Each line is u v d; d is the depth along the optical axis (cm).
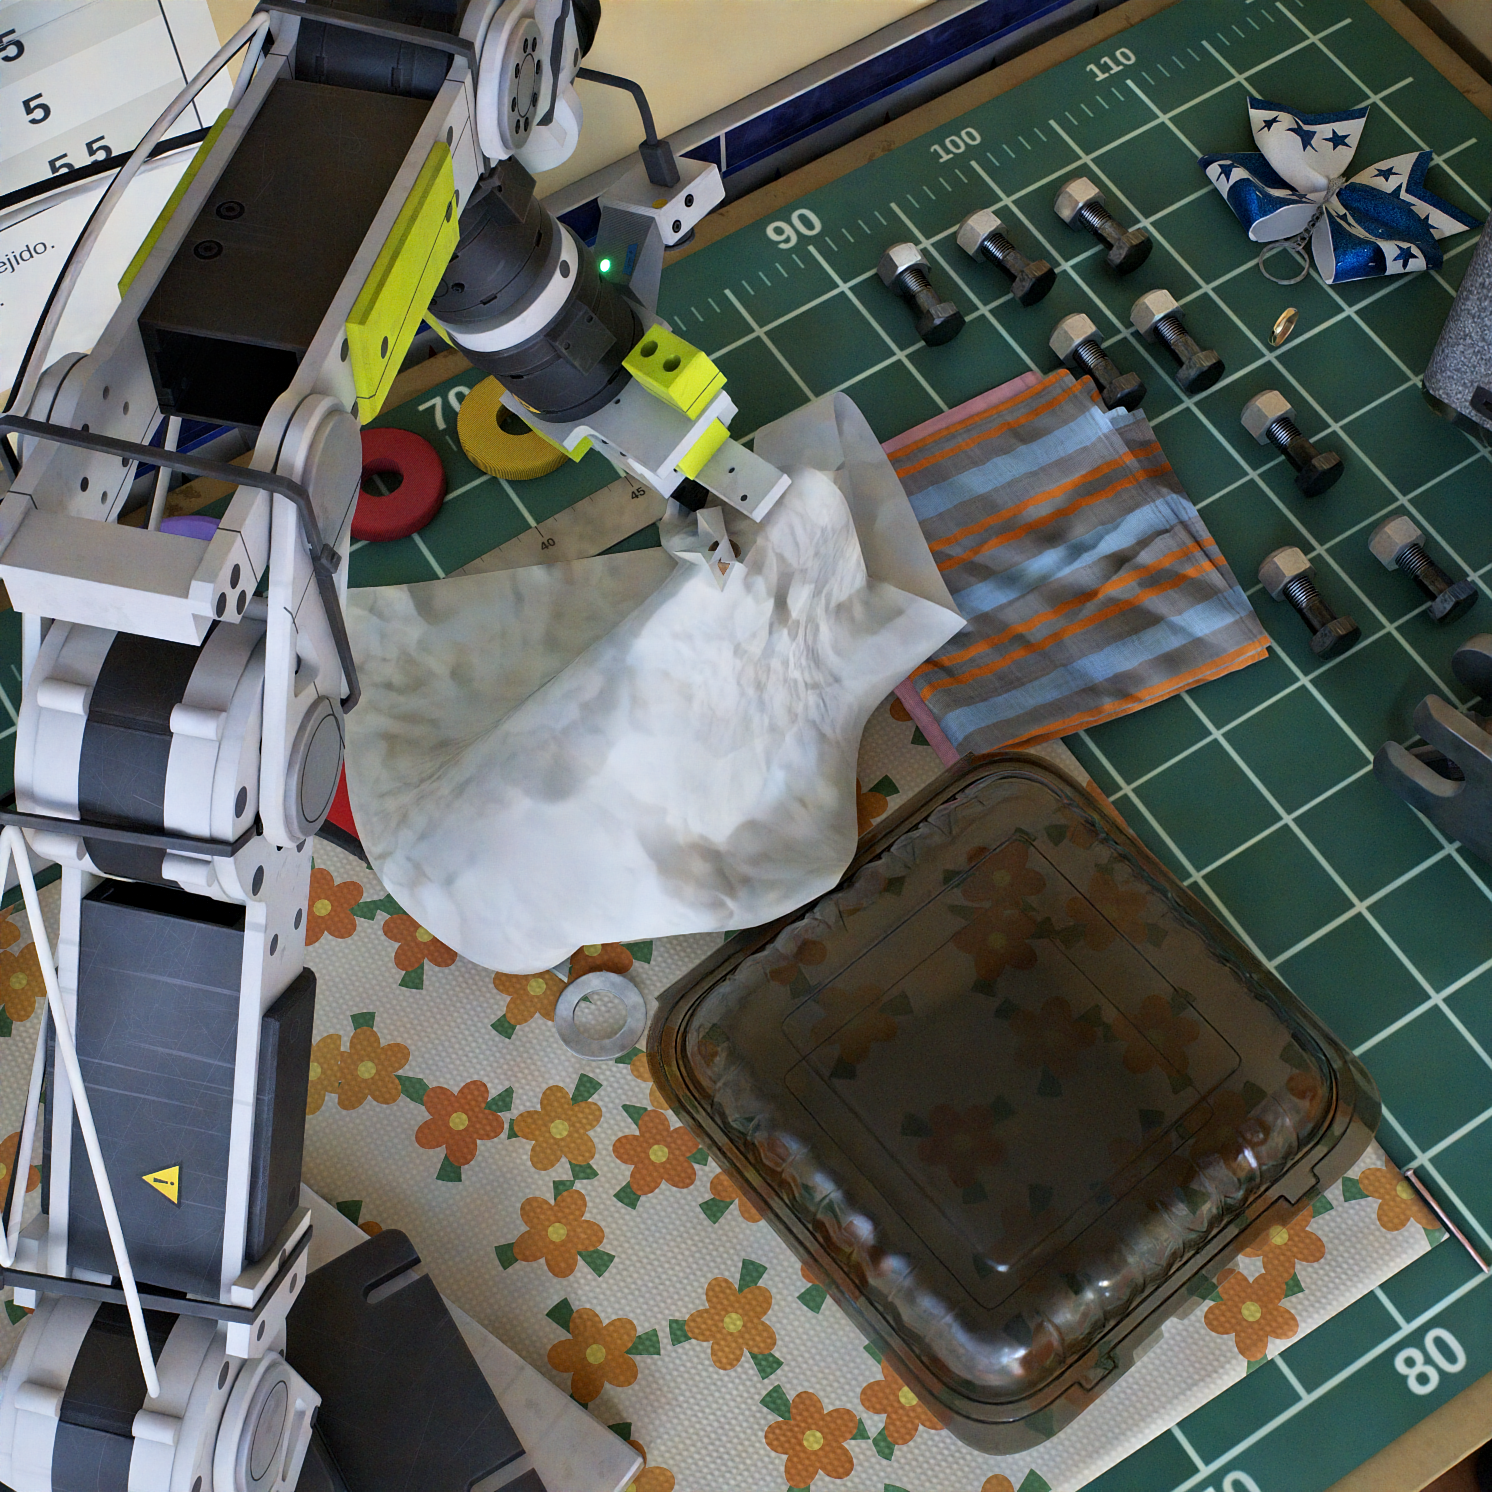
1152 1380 87.7
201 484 108.4
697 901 90.5
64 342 100.8
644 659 88.0
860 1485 86.2
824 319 111.6
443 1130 93.0
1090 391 107.6
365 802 97.4
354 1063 94.4
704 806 91.5
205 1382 68.6
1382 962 95.5
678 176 87.6
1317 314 111.0
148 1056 67.4
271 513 59.3
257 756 61.8
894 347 110.7
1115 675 101.0
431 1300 87.3
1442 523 105.4
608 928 90.7
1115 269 111.6
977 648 101.7
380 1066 94.3
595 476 107.7
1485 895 96.8
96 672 61.2
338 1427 85.2
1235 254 112.8
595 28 84.1
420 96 69.8
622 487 107.2
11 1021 95.6
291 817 62.9
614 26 105.0
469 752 93.8
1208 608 102.6
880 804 99.3
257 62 71.4
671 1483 86.4
